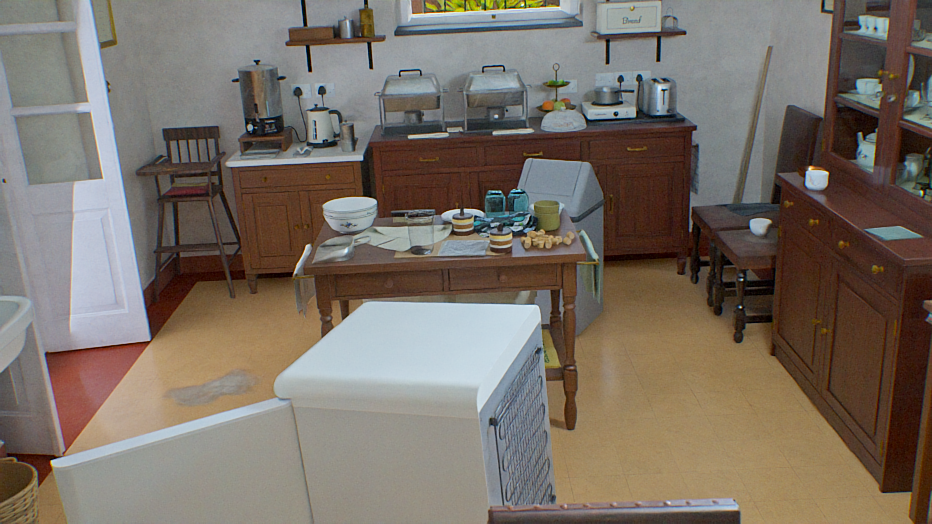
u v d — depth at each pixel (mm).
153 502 2097
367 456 2166
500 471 2125
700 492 3186
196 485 2131
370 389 2108
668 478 3278
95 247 4484
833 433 3522
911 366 2979
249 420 2147
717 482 3240
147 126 5365
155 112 5407
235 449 2150
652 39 5317
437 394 2050
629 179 5062
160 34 5262
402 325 2430
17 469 3118
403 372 2139
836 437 3493
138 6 5210
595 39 5312
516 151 4997
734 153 5546
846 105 3634
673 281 5172
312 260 3424
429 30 5262
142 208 5210
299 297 3589
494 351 2200
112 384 4240
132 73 5163
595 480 3287
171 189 5200
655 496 3175
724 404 3779
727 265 5089
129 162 5044
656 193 5090
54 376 4355
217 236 5188
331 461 2208
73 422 3903
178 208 5599
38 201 4364
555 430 3640
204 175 5403
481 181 5057
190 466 2114
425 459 2113
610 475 3313
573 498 3187
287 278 5534
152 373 4333
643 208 5117
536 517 1443
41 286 4491
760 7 5270
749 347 4292
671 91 5069
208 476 2138
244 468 2171
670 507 1449
